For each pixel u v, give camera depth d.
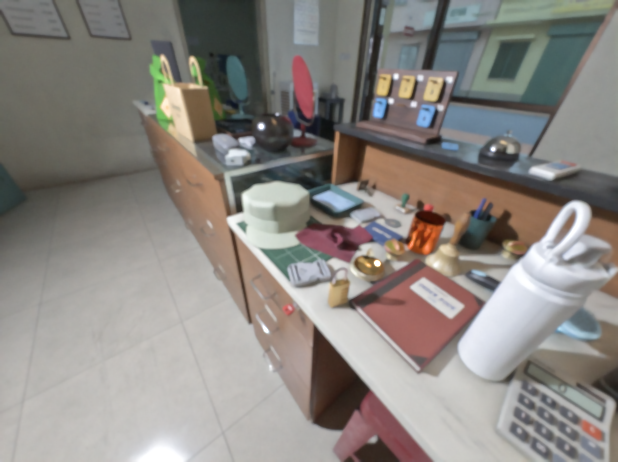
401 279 0.540
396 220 0.776
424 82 0.684
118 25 2.311
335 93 3.962
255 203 0.650
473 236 0.645
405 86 0.713
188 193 1.301
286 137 0.854
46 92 2.236
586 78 1.996
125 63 2.465
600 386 0.368
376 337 0.440
